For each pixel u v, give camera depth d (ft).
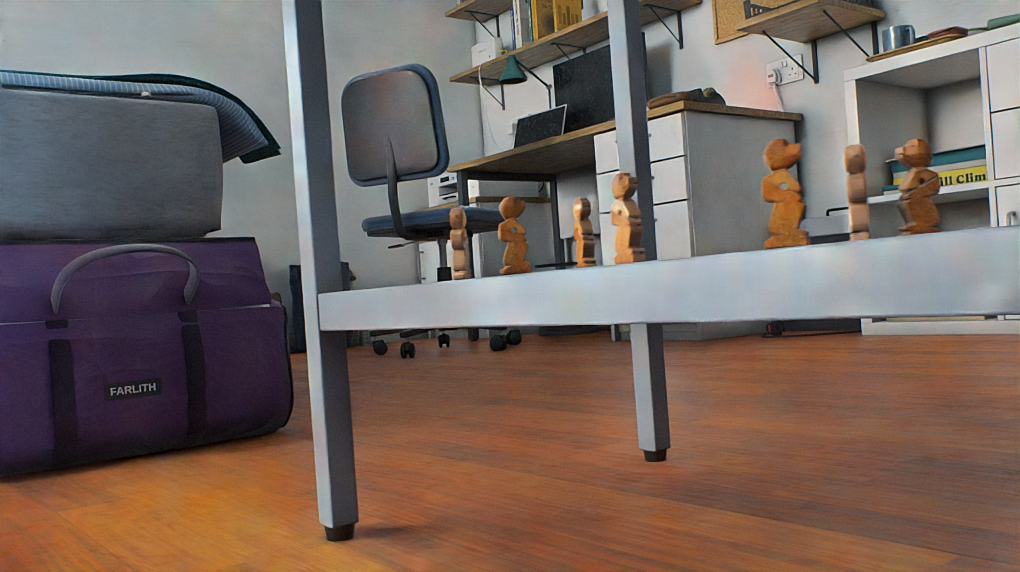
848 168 1.432
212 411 4.155
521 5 13.002
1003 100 7.236
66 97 5.020
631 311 1.434
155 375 3.991
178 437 4.098
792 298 1.195
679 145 9.064
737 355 7.091
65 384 3.765
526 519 2.443
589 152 11.403
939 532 2.064
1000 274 0.983
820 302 1.162
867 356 6.273
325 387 2.341
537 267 12.688
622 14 3.087
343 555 2.221
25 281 3.772
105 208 5.104
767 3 10.445
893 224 8.536
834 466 2.832
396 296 2.019
